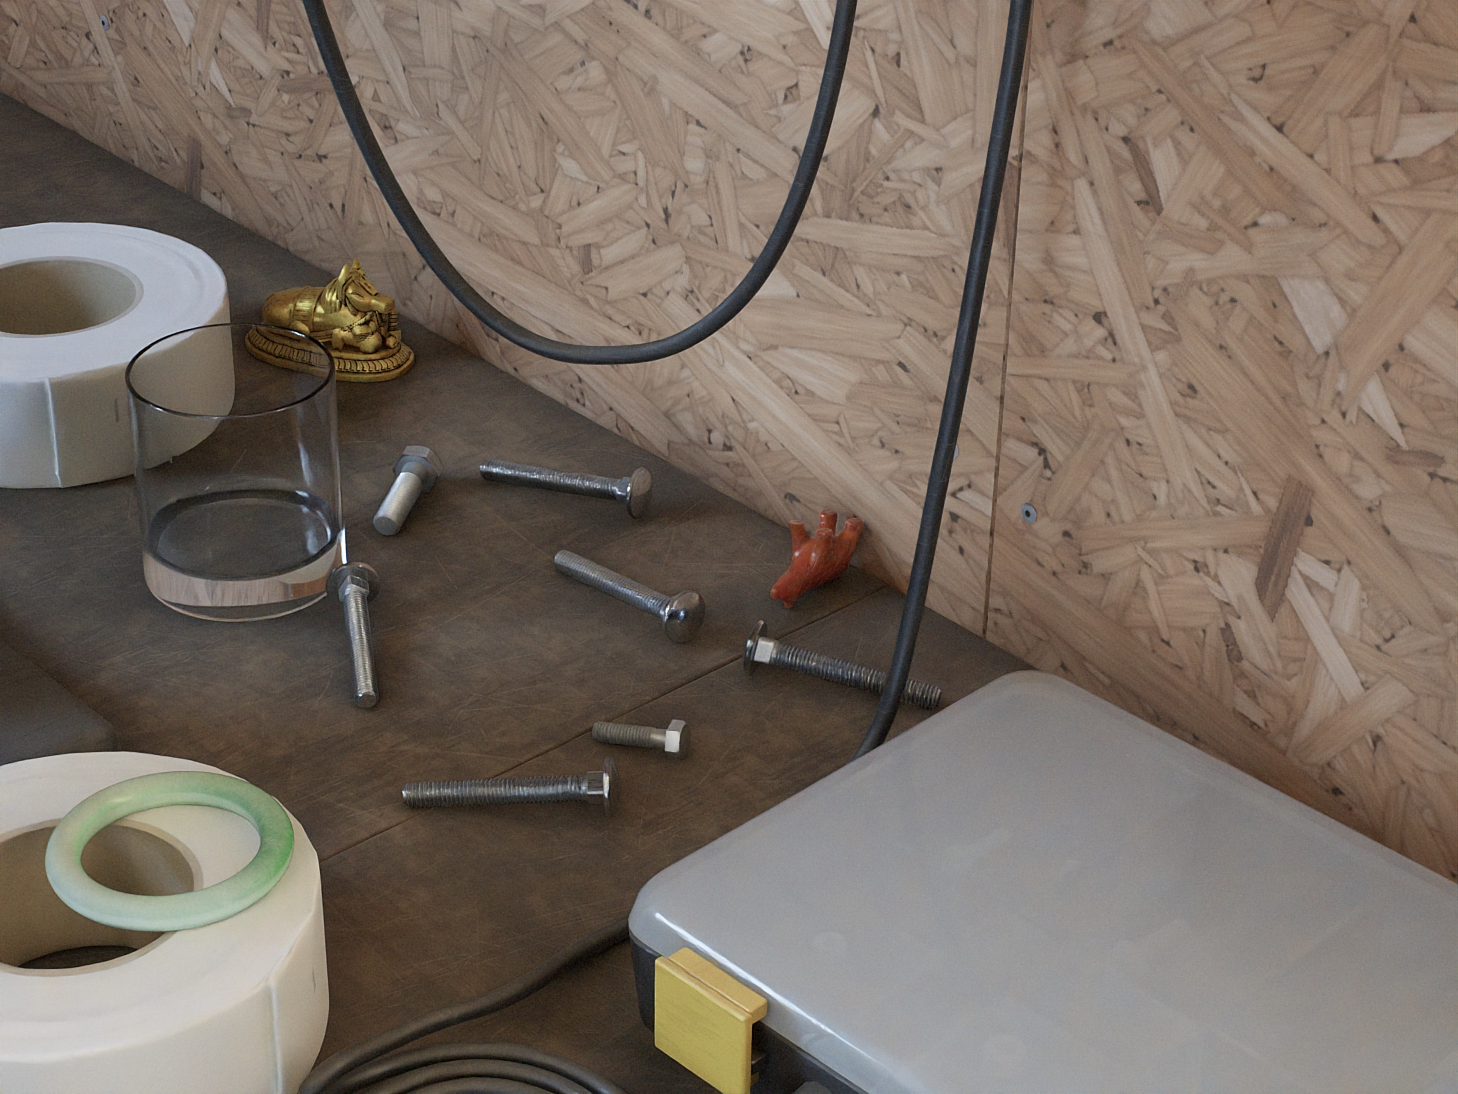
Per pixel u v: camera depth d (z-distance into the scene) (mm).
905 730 1101
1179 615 1075
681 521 1232
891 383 1151
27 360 1228
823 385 1182
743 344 1212
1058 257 1058
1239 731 1072
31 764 979
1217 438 1030
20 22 1584
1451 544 968
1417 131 921
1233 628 1056
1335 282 967
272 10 1393
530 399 1323
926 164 1094
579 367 1305
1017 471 1113
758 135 1160
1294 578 1026
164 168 1521
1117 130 1016
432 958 980
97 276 1318
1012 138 1056
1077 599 1113
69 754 984
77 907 904
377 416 1306
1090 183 1034
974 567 1151
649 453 1282
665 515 1236
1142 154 1011
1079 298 1057
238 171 1467
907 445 1156
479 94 1291
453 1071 912
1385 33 918
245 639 1146
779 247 1026
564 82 1242
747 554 1209
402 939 988
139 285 1295
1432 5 901
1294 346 989
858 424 1174
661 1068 934
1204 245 1004
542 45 1245
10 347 1239
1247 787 1074
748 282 1035
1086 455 1082
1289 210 971
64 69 1565
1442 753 1002
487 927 994
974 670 1138
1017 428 1105
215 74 1451
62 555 1198
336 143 1391
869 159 1116
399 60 1328
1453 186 918
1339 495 997
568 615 1166
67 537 1210
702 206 1201
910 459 1158
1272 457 1014
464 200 1327
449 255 1352
